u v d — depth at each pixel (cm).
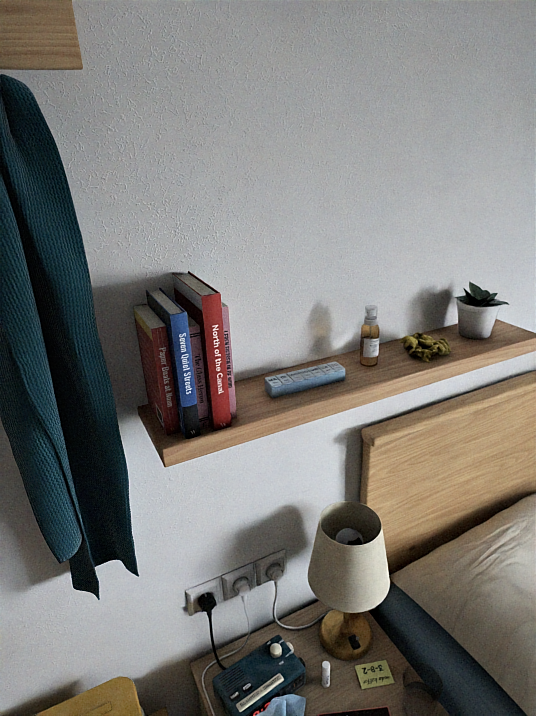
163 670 114.5
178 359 71.2
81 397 78.2
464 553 122.8
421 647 118.1
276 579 115.6
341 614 122.1
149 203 75.7
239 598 117.3
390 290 103.9
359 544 104.6
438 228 103.7
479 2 88.8
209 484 100.8
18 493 83.0
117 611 101.9
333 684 109.4
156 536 99.5
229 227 82.9
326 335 100.5
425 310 110.7
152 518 97.4
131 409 86.8
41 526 74.2
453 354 101.1
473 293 108.9
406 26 84.2
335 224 92.0
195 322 73.5
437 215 102.3
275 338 95.1
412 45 85.9
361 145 88.5
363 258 97.7
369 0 79.7
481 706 105.0
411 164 94.8
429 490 128.5
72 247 68.8
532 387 129.2
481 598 111.3
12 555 86.6
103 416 77.2
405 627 122.8
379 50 83.5
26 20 59.9
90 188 71.3
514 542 124.3
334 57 80.5
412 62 87.1
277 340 95.5
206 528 104.7
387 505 122.7
